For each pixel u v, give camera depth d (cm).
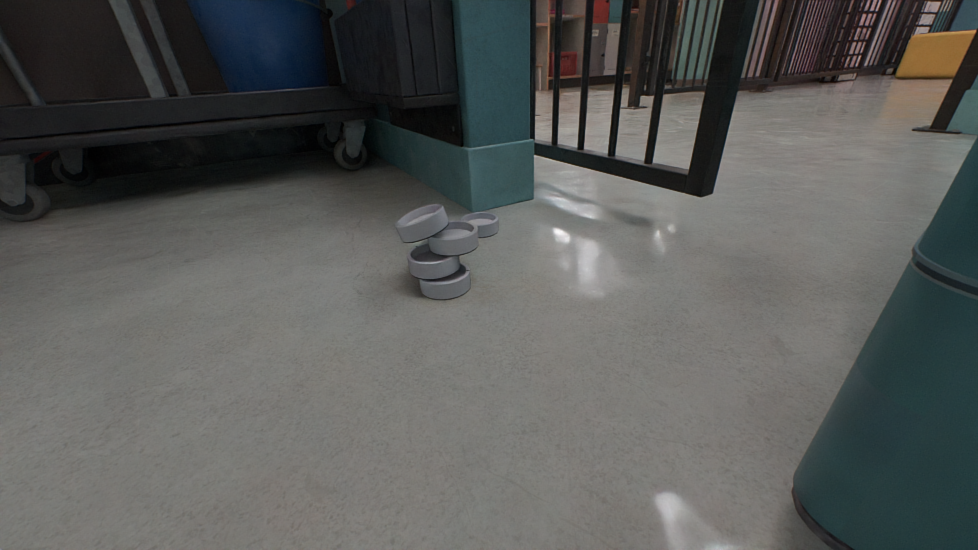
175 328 36.4
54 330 37.1
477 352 31.3
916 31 283.7
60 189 89.8
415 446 23.7
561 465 22.1
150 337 35.3
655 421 24.5
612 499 20.3
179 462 23.5
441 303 38.1
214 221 63.8
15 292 44.6
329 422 25.7
